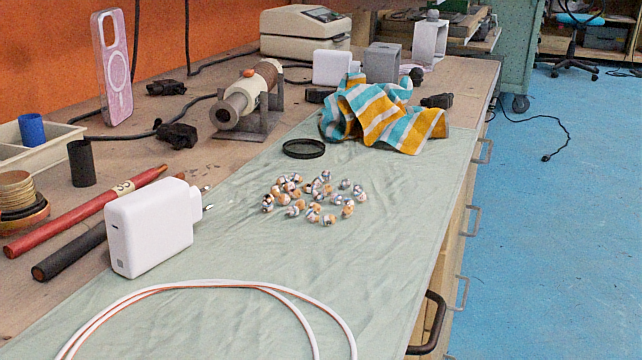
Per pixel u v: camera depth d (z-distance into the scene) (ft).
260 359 1.160
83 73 2.833
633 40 17.056
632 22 16.938
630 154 10.506
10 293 1.341
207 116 2.641
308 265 1.492
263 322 1.269
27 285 1.373
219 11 3.967
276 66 2.728
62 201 1.789
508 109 12.962
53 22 2.600
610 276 6.652
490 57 10.874
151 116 2.610
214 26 3.938
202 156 2.181
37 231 1.534
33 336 1.199
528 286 6.399
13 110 2.475
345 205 1.772
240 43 4.340
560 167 9.778
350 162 2.167
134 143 2.283
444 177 2.067
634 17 17.451
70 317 1.261
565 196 8.681
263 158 2.173
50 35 2.596
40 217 1.568
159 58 3.405
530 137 11.194
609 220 7.988
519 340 5.535
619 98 14.239
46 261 1.388
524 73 12.148
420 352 1.620
